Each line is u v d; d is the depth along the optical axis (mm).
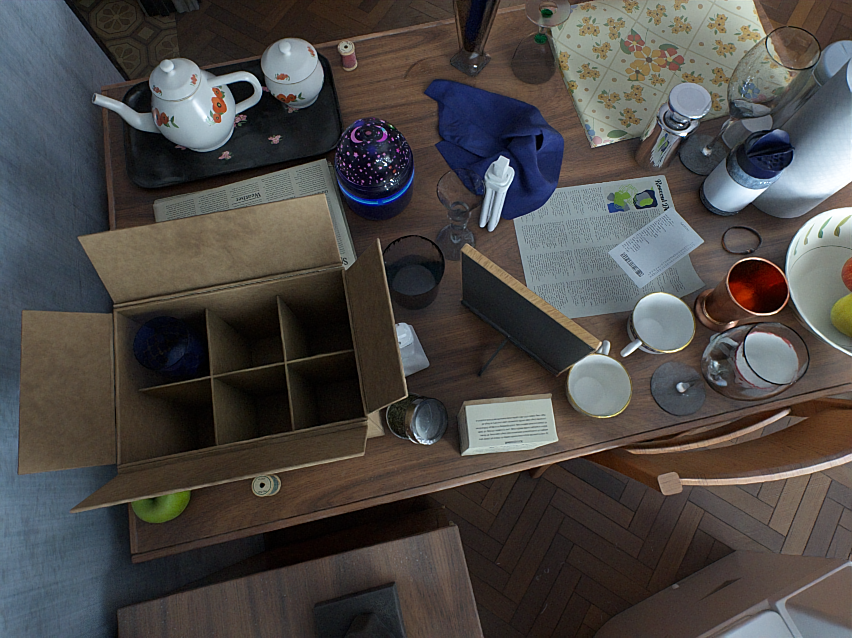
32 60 802
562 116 908
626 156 884
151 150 895
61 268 759
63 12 930
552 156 884
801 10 1903
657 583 1378
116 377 578
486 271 580
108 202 872
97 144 946
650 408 765
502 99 908
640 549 1402
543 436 609
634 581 1380
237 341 734
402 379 503
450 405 769
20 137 732
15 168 707
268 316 711
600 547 1404
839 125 671
